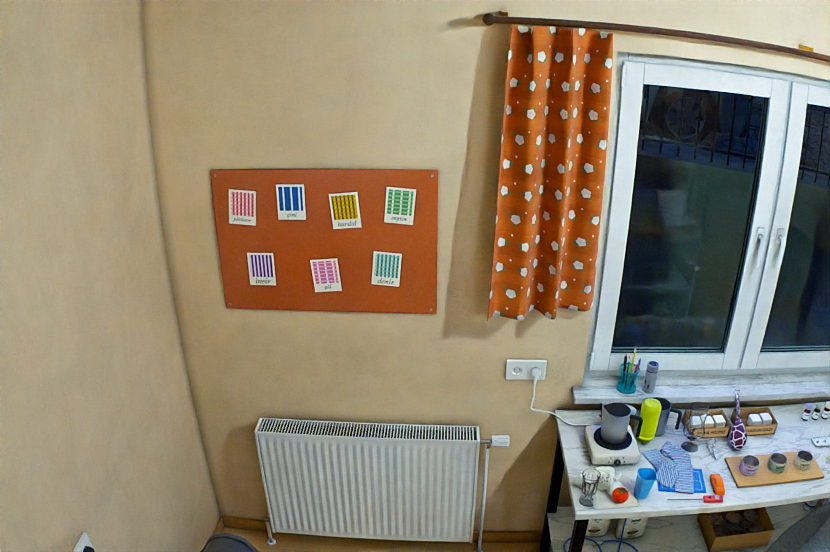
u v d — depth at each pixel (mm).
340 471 2671
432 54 2085
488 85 2121
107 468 1916
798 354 2575
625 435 2321
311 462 2656
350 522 2804
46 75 1505
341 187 2277
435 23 2041
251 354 2595
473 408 2662
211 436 2788
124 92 1986
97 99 1811
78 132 1718
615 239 2392
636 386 2588
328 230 2347
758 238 2352
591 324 2565
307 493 2732
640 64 2117
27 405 1483
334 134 2211
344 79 2130
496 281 2309
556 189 2158
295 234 2358
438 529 2799
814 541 2433
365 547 2948
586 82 2050
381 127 2195
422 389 2631
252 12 2038
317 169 2253
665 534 2620
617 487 2133
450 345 2541
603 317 2530
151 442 2272
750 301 2477
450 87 2129
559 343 2520
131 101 2045
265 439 2621
